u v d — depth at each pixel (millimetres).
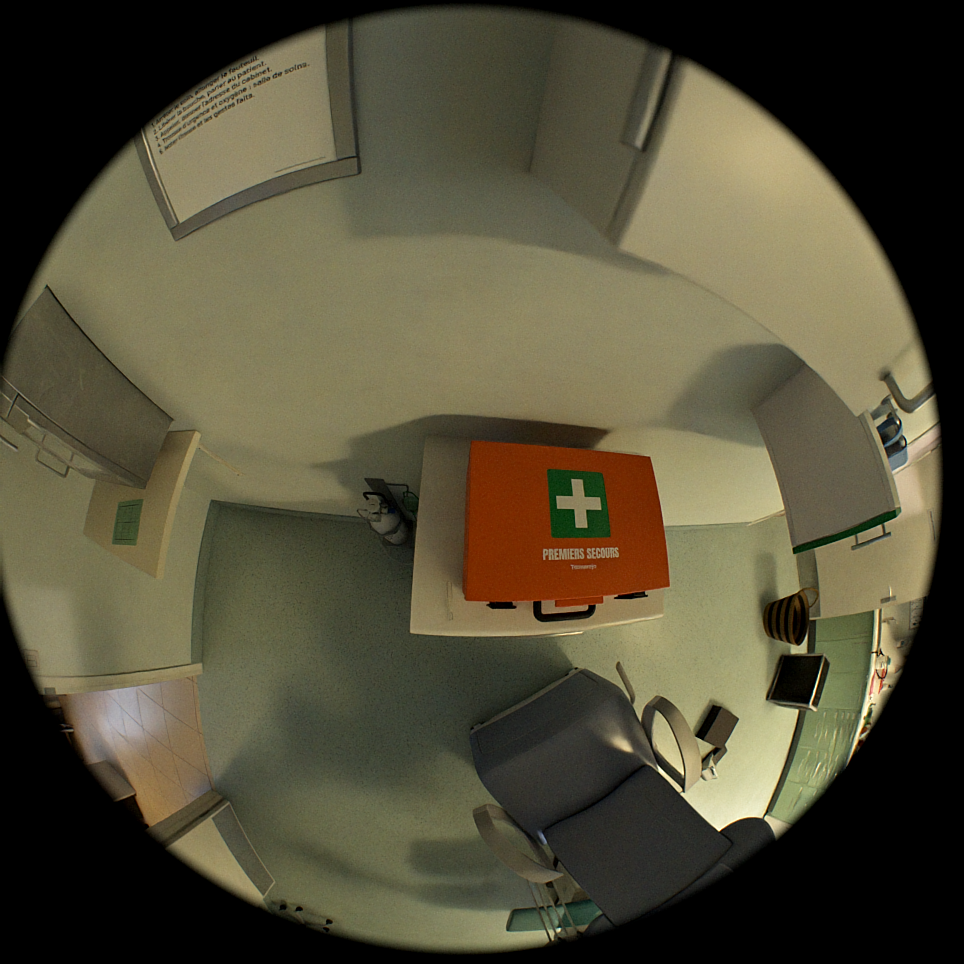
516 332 311
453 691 1062
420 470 726
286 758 787
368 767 845
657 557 373
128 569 589
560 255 208
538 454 428
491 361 362
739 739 779
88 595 333
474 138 107
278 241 175
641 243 53
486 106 78
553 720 707
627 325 275
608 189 51
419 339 327
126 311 160
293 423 512
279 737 840
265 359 336
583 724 639
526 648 1160
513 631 424
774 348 220
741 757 687
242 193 107
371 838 602
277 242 176
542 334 310
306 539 1289
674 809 292
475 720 1005
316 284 236
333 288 245
